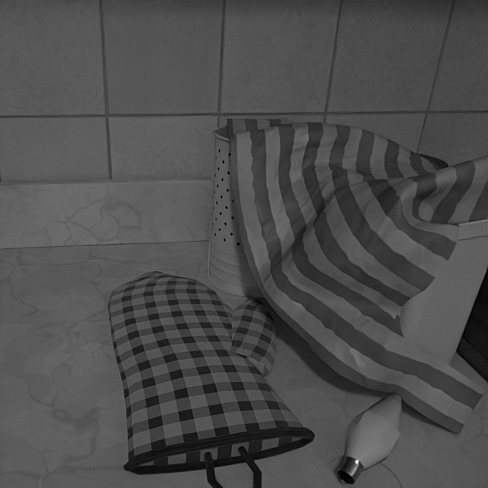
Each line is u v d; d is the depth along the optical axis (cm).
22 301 59.5
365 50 68.0
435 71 70.5
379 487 36.9
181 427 38.6
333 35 66.7
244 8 63.9
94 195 70.0
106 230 72.7
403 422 42.8
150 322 50.8
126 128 69.2
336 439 41.0
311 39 66.6
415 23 67.2
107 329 54.6
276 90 69.1
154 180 70.7
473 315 50.0
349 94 70.6
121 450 39.7
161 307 53.3
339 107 71.3
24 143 68.5
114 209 71.3
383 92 71.0
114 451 39.6
